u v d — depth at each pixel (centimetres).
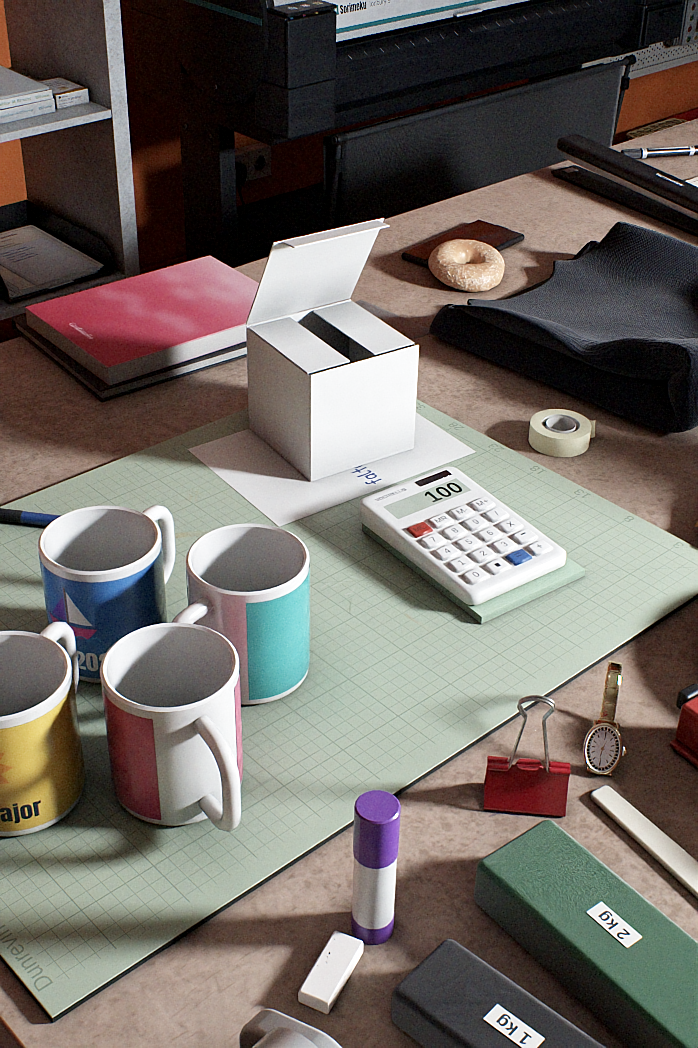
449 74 294.1
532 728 90.6
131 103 342.7
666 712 92.2
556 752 88.7
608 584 103.5
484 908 77.2
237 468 116.4
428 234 162.8
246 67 268.5
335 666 94.8
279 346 113.3
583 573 104.0
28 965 73.4
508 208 170.5
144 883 78.3
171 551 98.6
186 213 310.6
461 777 86.6
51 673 82.7
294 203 328.2
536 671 94.7
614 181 173.9
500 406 127.6
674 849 81.3
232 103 276.5
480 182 315.4
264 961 74.5
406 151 294.0
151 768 79.0
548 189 176.5
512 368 132.6
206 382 130.4
